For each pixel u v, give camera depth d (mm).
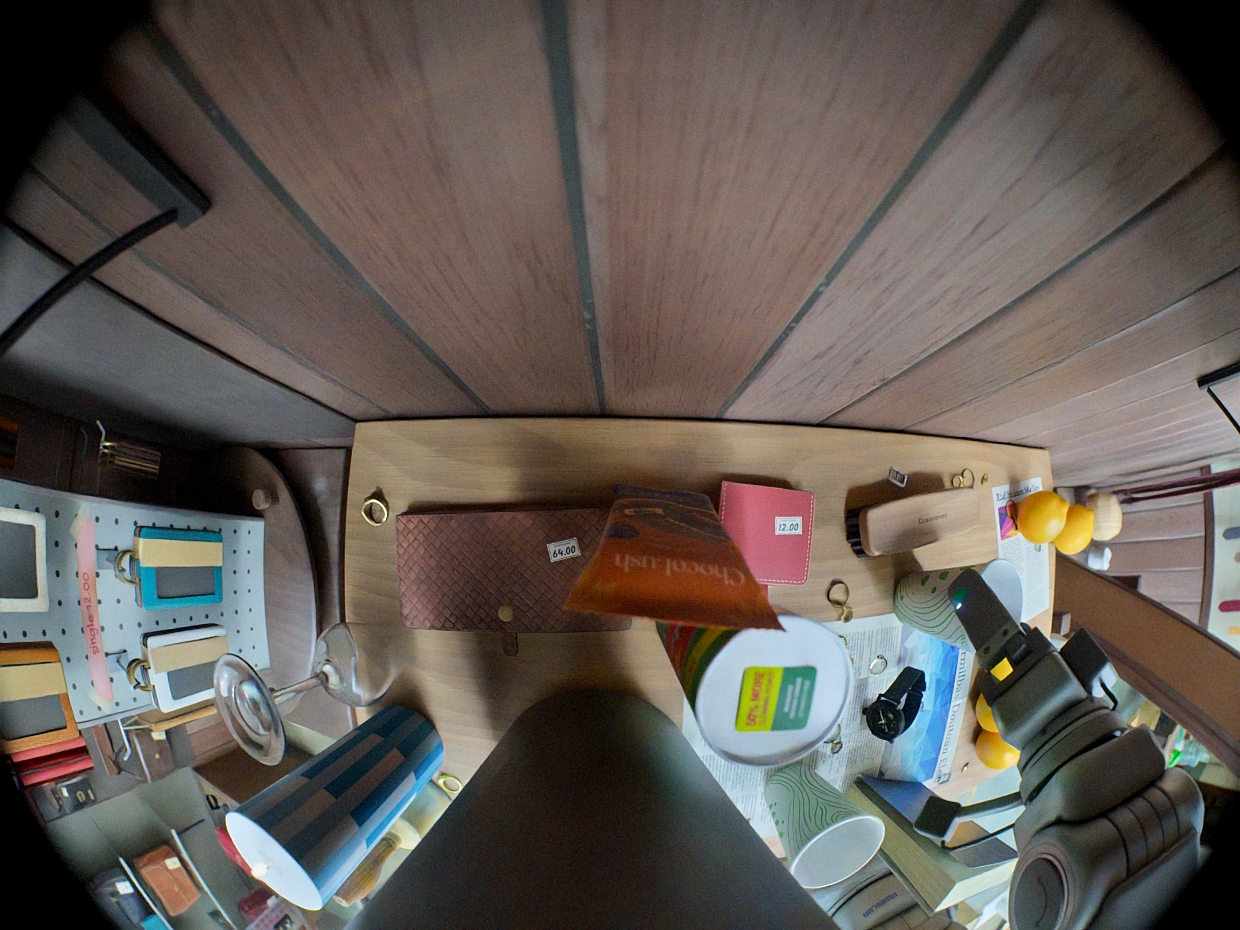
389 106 56
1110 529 567
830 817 192
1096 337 109
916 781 283
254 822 84
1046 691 102
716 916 53
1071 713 87
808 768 278
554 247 125
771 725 131
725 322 177
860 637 307
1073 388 174
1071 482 655
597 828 95
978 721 294
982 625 168
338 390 248
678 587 143
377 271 125
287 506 373
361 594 298
